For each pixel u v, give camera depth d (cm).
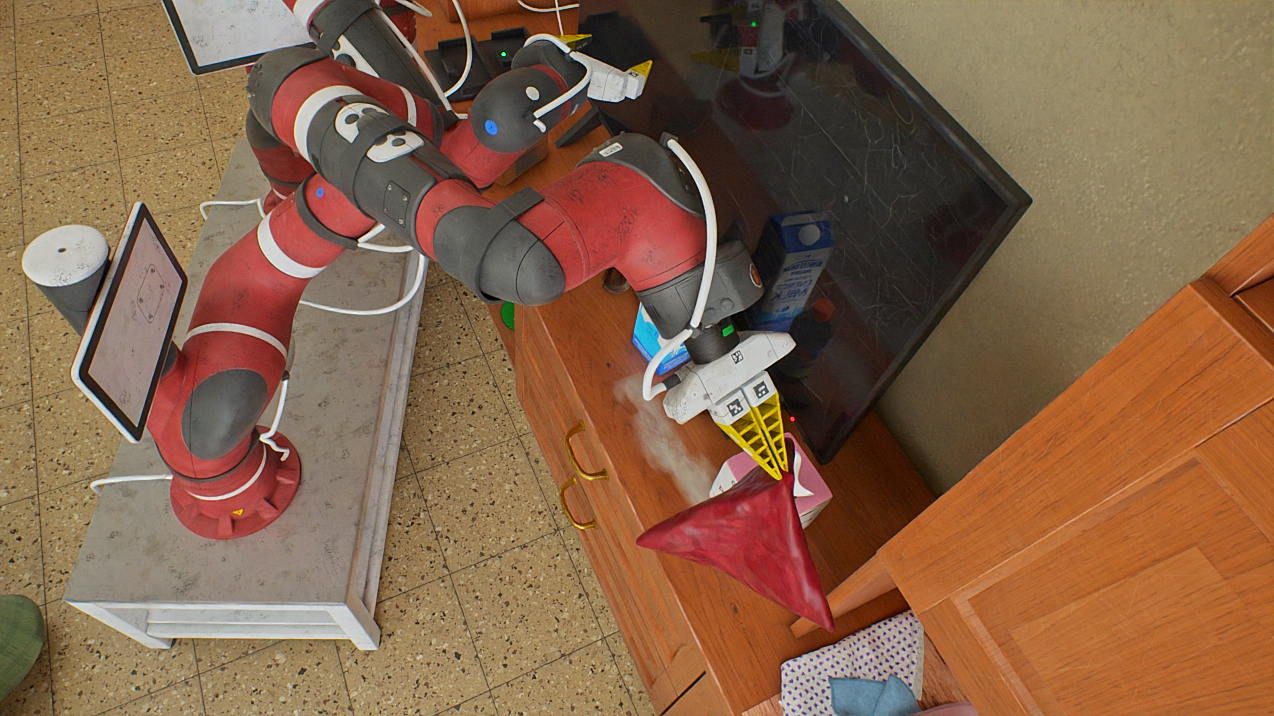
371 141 65.8
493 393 186.0
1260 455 39.5
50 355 178.2
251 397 102.1
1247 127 69.5
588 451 130.9
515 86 93.8
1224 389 40.3
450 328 195.3
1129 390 45.5
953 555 65.5
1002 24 89.7
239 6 122.9
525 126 94.2
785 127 97.5
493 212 58.6
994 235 72.3
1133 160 80.3
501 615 156.8
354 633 137.0
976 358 109.9
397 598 156.3
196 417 100.2
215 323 102.9
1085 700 56.4
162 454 109.6
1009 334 102.9
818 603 74.3
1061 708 59.0
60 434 167.6
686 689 118.7
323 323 149.6
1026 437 54.1
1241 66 68.5
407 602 156.1
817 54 87.6
